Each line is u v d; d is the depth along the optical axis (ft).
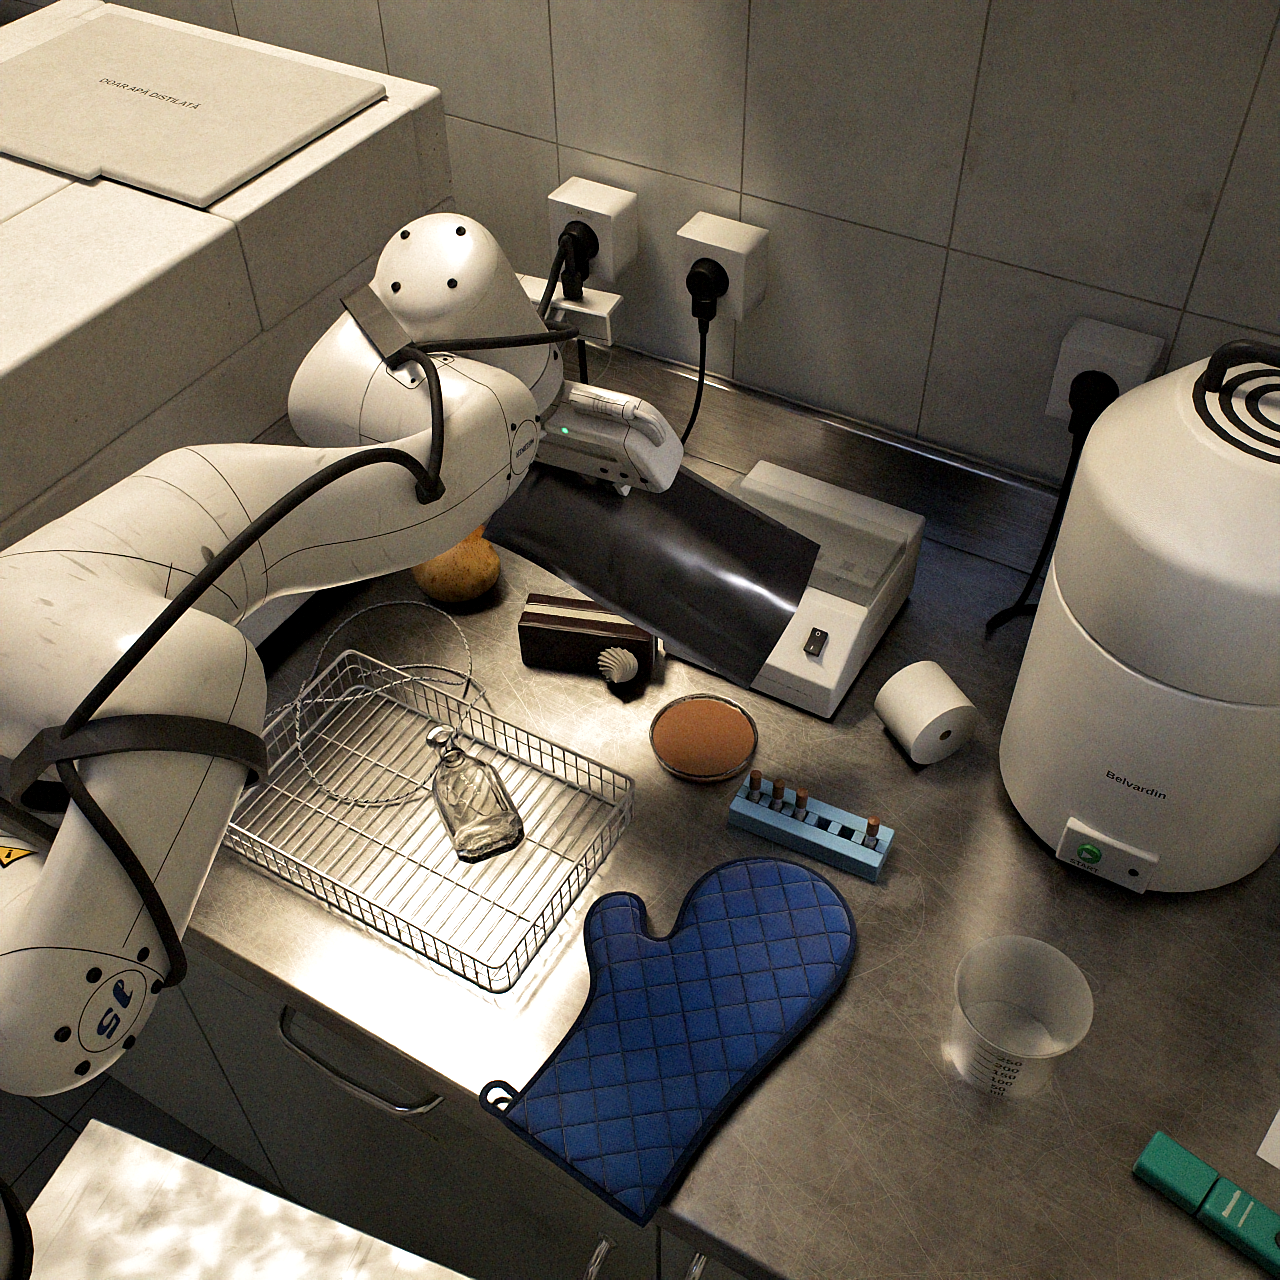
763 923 3.283
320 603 4.216
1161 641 2.836
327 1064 3.522
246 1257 3.196
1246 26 3.027
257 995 3.886
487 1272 4.574
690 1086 2.995
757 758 3.757
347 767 3.757
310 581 2.163
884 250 3.871
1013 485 4.069
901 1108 3.045
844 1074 3.104
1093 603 2.953
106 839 1.607
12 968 1.590
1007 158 3.507
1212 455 2.678
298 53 3.959
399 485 2.127
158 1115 6.123
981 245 3.703
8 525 3.013
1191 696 2.890
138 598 1.754
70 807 1.623
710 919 3.293
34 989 1.595
